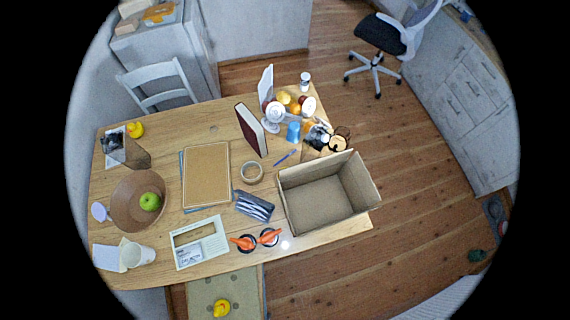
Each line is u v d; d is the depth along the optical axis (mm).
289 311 1215
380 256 1385
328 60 2269
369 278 1318
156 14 1077
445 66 1614
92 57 918
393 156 1752
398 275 1328
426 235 1456
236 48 2035
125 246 602
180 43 1267
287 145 920
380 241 1433
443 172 1701
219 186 813
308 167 667
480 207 1562
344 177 793
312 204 801
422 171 1698
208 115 976
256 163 832
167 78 1473
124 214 723
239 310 827
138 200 768
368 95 2057
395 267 1352
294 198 808
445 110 1727
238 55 2117
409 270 1343
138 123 893
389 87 2126
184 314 1163
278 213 784
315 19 2648
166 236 723
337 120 1898
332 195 820
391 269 1346
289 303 1237
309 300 1249
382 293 1275
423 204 1566
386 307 1233
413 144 1817
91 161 854
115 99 1143
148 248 656
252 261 704
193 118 965
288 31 2025
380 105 2005
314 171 720
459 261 1364
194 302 829
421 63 1867
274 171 861
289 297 1253
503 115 1197
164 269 671
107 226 720
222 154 876
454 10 1412
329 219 777
